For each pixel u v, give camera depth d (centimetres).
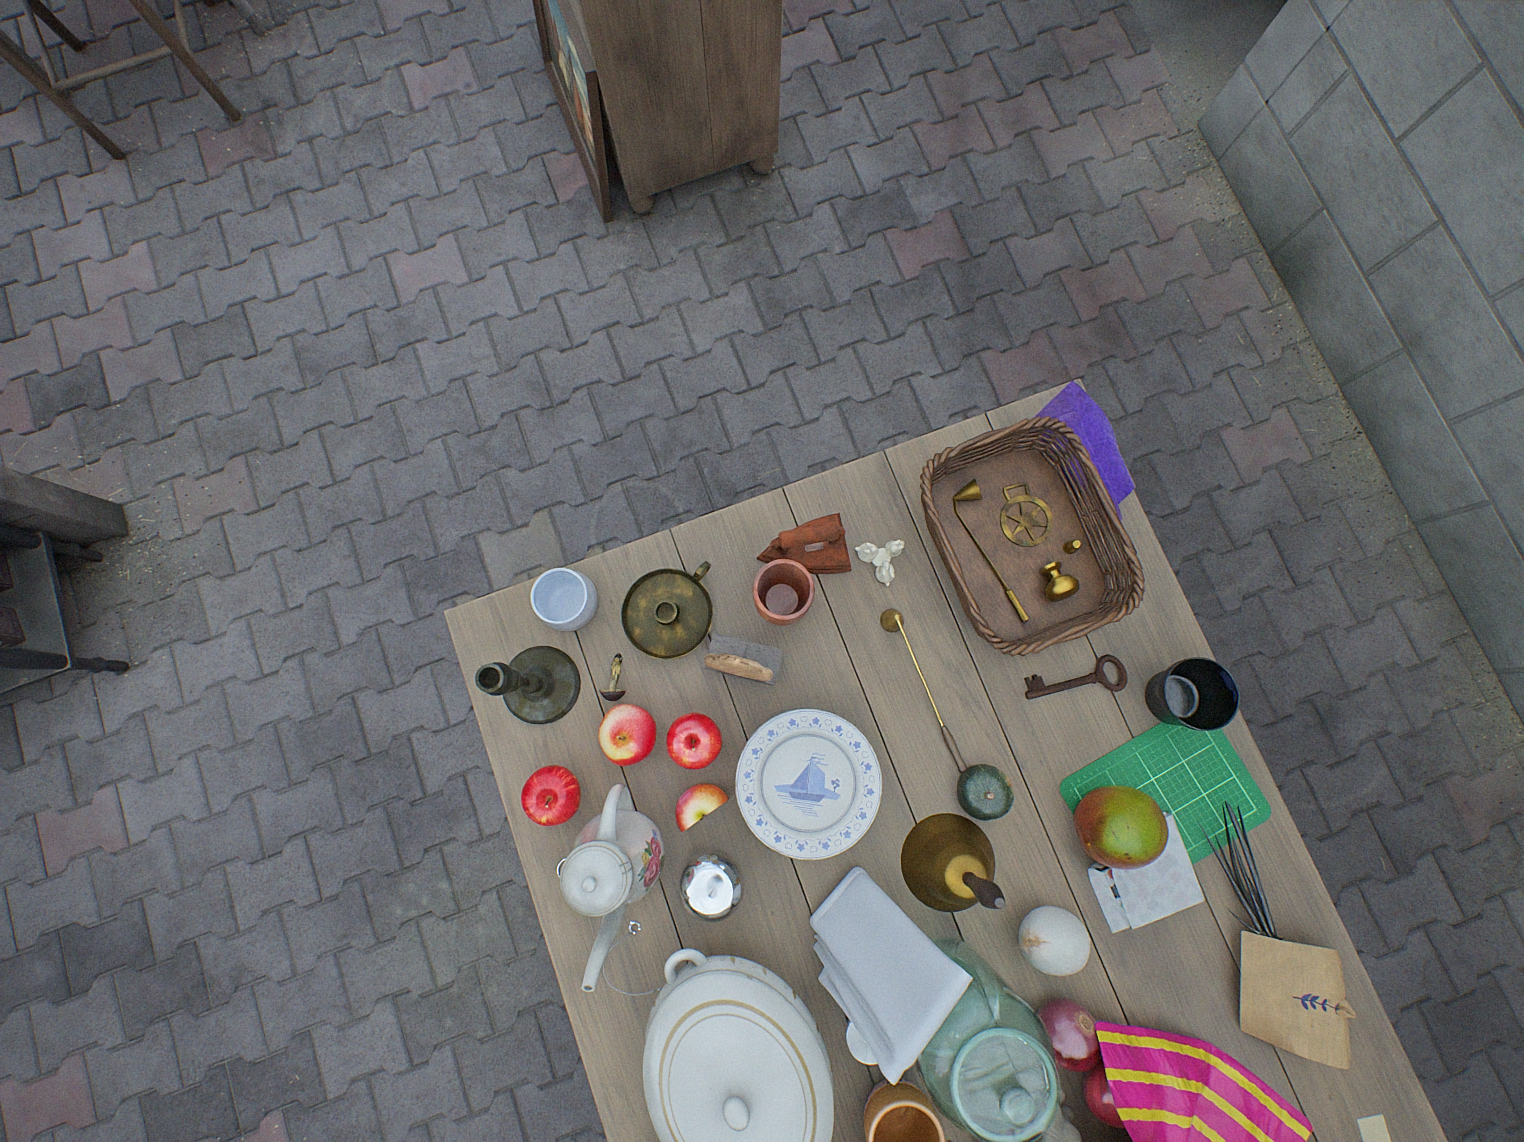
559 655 101.8
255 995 169.0
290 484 188.7
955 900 89.8
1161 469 188.4
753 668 85.1
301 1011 167.9
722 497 187.7
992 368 193.0
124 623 182.9
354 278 198.3
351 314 197.0
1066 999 92.3
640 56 154.3
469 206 201.8
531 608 104.1
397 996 168.4
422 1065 166.3
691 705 101.7
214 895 172.2
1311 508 186.5
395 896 171.9
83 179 203.8
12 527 163.2
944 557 101.4
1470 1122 162.9
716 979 84.2
